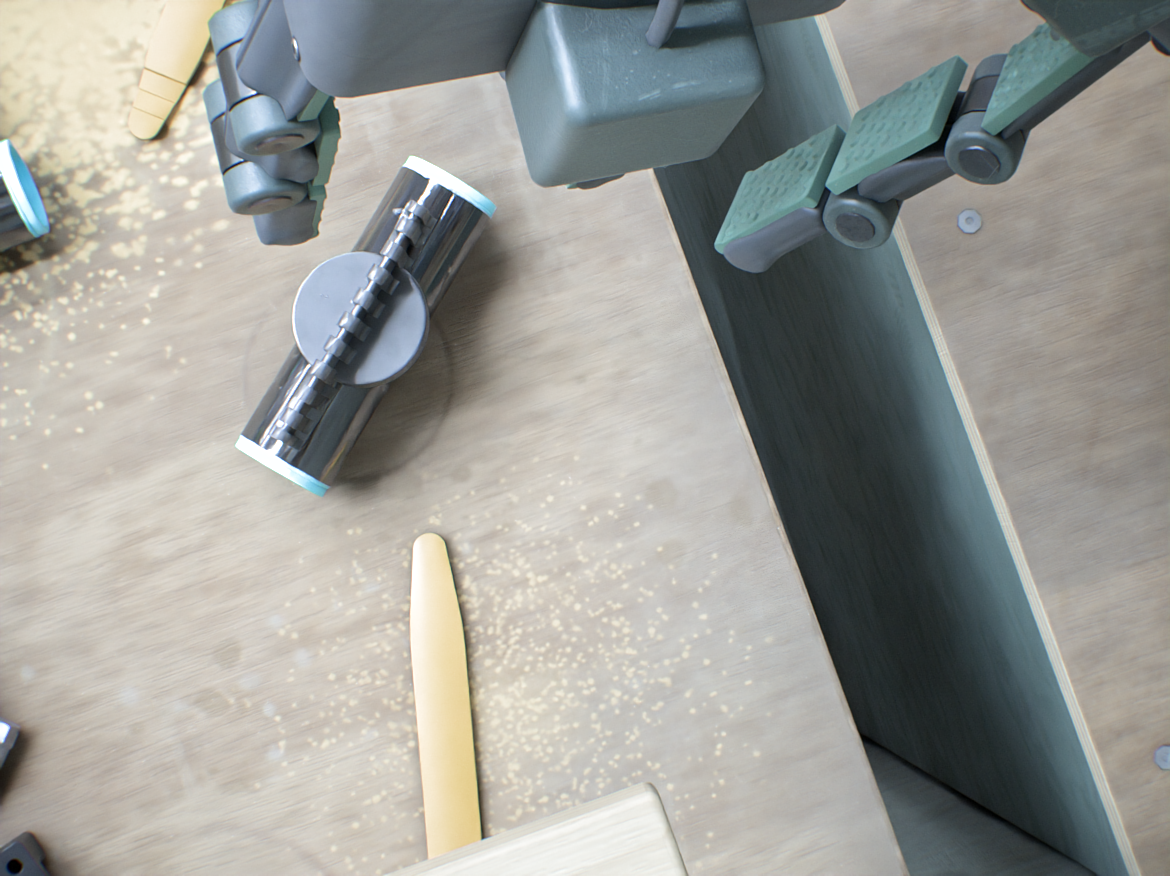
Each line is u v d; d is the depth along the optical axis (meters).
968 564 0.849
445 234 0.714
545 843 0.441
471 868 0.441
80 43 0.745
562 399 0.745
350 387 0.711
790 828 0.741
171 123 0.745
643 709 0.742
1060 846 0.870
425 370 0.744
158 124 0.741
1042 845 0.933
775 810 0.741
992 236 0.699
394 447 0.743
